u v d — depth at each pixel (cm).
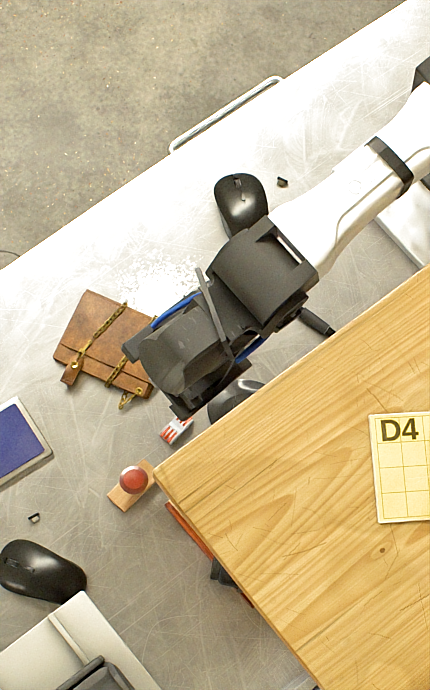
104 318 134.9
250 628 133.3
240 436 81.9
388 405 84.0
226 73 239.2
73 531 131.8
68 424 133.5
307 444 82.6
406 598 82.1
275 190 142.1
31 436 131.6
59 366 134.4
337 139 144.5
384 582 82.0
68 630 117.0
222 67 239.2
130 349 112.4
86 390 134.5
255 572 80.6
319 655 80.4
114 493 131.6
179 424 134.4
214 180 141.0
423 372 84.9
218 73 238.9
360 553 82.0
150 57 237.0
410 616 81.9
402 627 81.7
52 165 230.0
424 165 98.4
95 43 235.6
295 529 81.5
